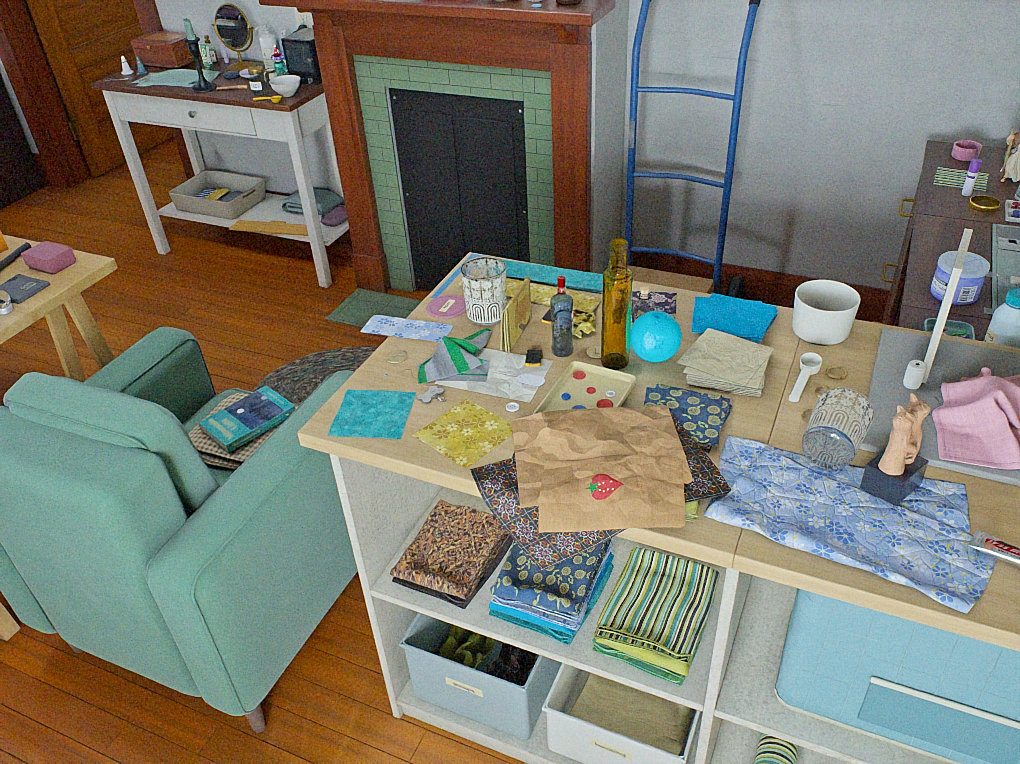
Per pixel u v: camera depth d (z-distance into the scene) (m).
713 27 2.653
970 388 1.329
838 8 2.480
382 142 3.030
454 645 1.908
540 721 1.809
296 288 3.471
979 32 2.370
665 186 3.033
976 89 2.455
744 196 2.933
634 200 3.116
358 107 2.967
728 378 1.408
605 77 2.660
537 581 1.499
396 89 2.901
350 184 3.156
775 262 3.028
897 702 1.269
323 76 2.925
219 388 2.951
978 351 1.450
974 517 1.171
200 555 1.543
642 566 1.556
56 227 4.049
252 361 3.072
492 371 1.498
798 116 2.703
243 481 1.688
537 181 2.860
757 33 2.610
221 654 1.635
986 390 1.278
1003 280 1.830
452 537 1.671
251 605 1.664
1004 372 1.401
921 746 1.311
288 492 1.709
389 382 1.489
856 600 1.096
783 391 1.413
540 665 1.723
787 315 1.590
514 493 1.255
